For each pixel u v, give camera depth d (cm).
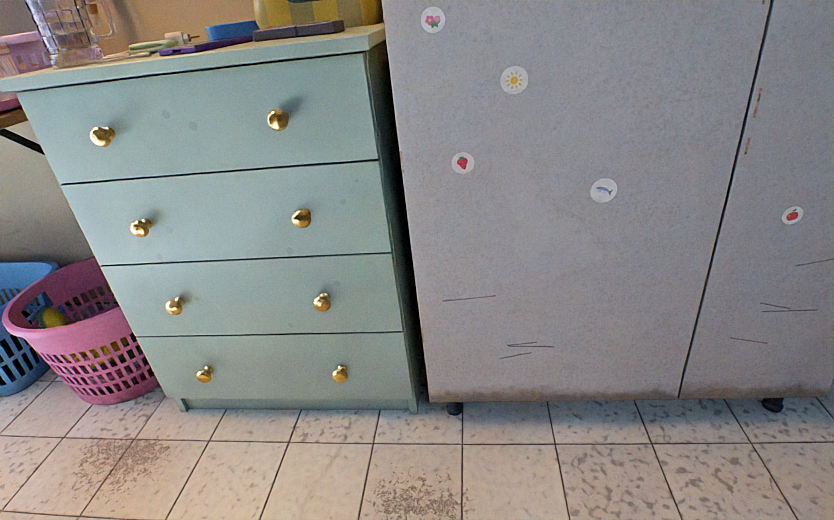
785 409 100.6
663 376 92.8
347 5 88.4
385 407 111.8
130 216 87.1
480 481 93.6
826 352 86.7
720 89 65.5
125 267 93.3
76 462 106.8
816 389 91.1
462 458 98.8
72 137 80.0
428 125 71.7
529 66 66.2
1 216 140.9
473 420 107.1
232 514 92.1
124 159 81.3
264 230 86.2
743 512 82.6
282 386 106.7
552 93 67.8
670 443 96.7
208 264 91.2
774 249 77.1
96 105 76.7
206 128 77.2
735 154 69.9
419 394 115.2
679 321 85.9
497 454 98.7
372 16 90.3
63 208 137.4
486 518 86.7
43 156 129.2
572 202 76.0
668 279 81.6
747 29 61.4
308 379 104.8
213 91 74.0
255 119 75.8
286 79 72.1
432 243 82.0
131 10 107.9
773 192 72.2
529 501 88.8
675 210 75.1
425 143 73.2
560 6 62.1
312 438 107.0
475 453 99.4
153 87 74.4
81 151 81.2
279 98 73.7
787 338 85.8
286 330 98.0
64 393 128.0
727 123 67.7
